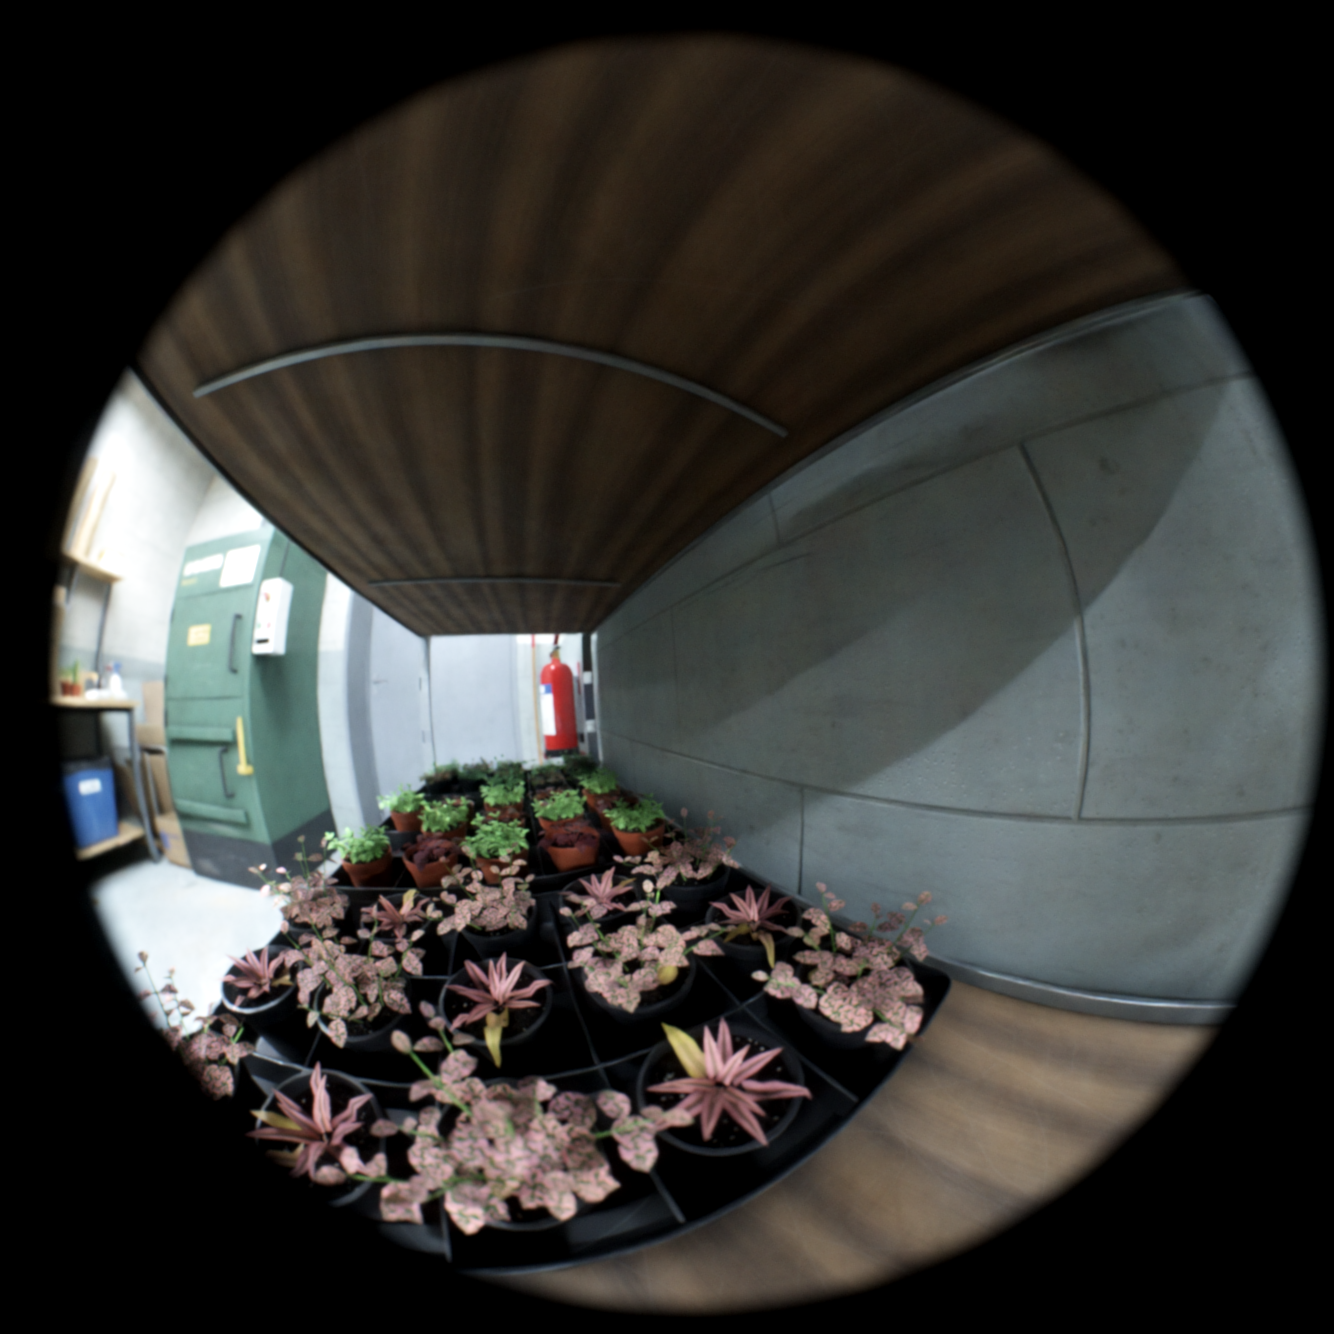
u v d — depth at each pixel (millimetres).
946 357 84
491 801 408
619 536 365
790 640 300
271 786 435
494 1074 52
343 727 1008
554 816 391
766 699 332
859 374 123
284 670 619
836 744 253
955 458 133
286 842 429
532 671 1624
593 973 111
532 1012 87
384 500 171
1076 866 62
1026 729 114
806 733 284
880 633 214
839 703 251
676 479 260
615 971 96
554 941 201
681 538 388
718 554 397
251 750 355
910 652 192
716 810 418
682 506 310
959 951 115
